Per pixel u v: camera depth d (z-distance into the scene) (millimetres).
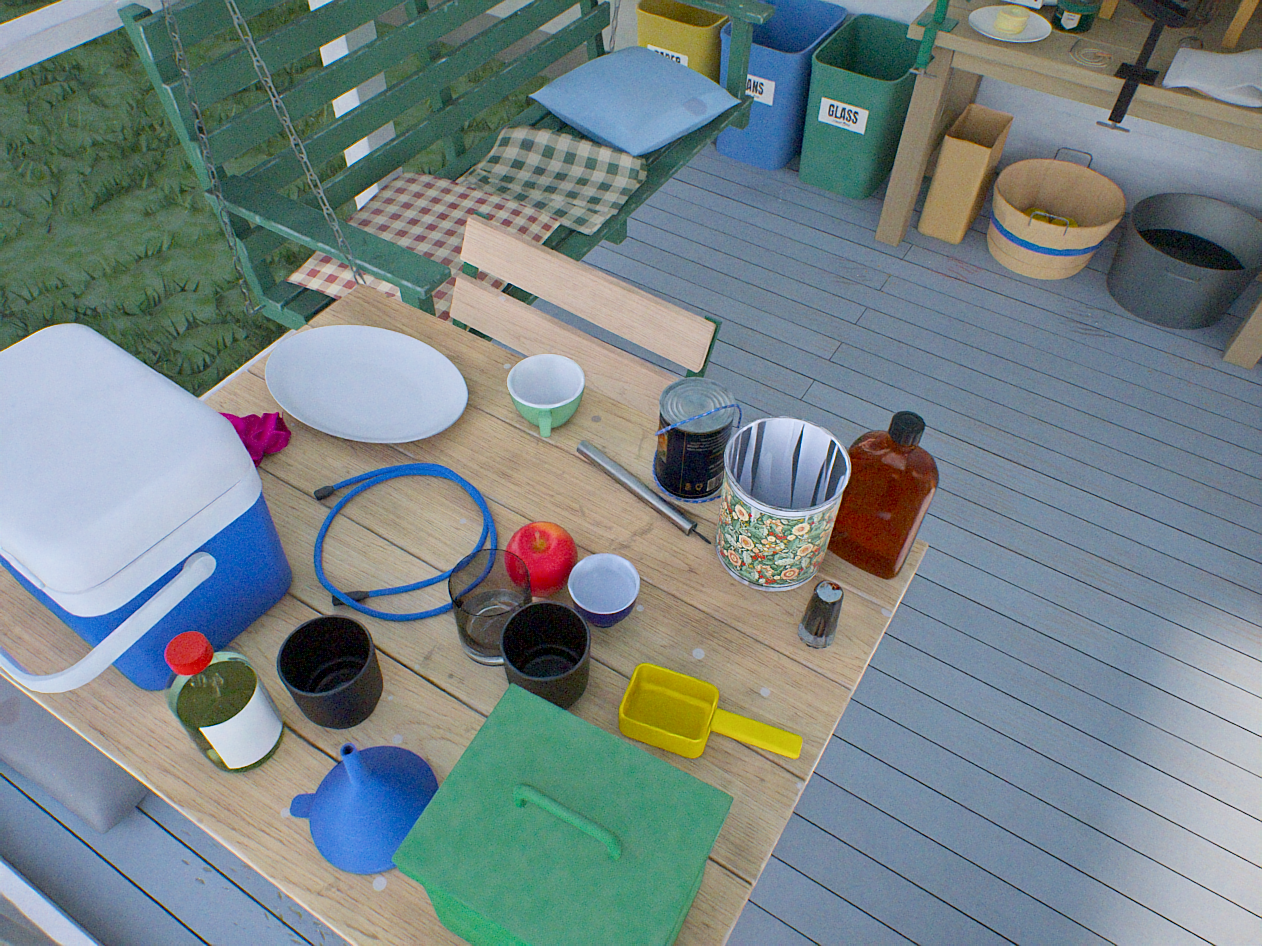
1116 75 2004
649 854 673
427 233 1731
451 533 1051
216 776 863
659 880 662
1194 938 1465
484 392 1200
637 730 873
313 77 1696
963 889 1503
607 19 2372
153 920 1449
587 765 716
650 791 703
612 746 726
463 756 718
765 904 1482
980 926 1469
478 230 1318
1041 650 1795
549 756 720
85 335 899
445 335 1271
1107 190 2552
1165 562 1938
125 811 1510
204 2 1489
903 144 2429
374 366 1218
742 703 922
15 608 976
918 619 1833
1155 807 1599
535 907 648
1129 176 2716
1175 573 1920
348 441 1139
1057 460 2118
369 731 894
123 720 897
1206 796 1614
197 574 840
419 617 972
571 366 1152
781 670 946
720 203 2766
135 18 1436
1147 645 1808
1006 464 2108
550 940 635
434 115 1969
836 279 2538
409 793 820
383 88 2075
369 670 847
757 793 863
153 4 1565
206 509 830
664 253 2599
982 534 1975
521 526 1059
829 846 1543
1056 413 2217
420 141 1960
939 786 1614
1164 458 2130
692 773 874
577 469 1117
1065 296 2508
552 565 950
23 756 1528
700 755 885
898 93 2548
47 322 2604
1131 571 1925
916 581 1893
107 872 1494
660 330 1213
